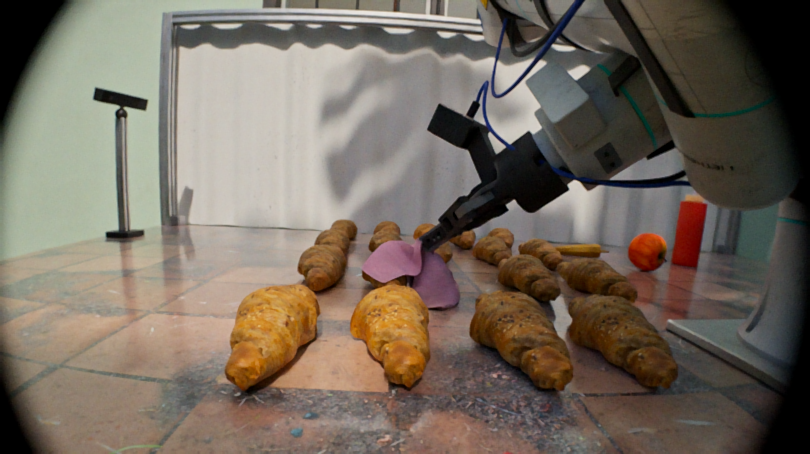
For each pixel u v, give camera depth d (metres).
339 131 0.983
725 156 0.209
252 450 0.172
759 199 0.227
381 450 0.179
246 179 0.991
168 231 0.854
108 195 1.026
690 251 0.752
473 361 0.282
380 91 0.964
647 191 1.050
